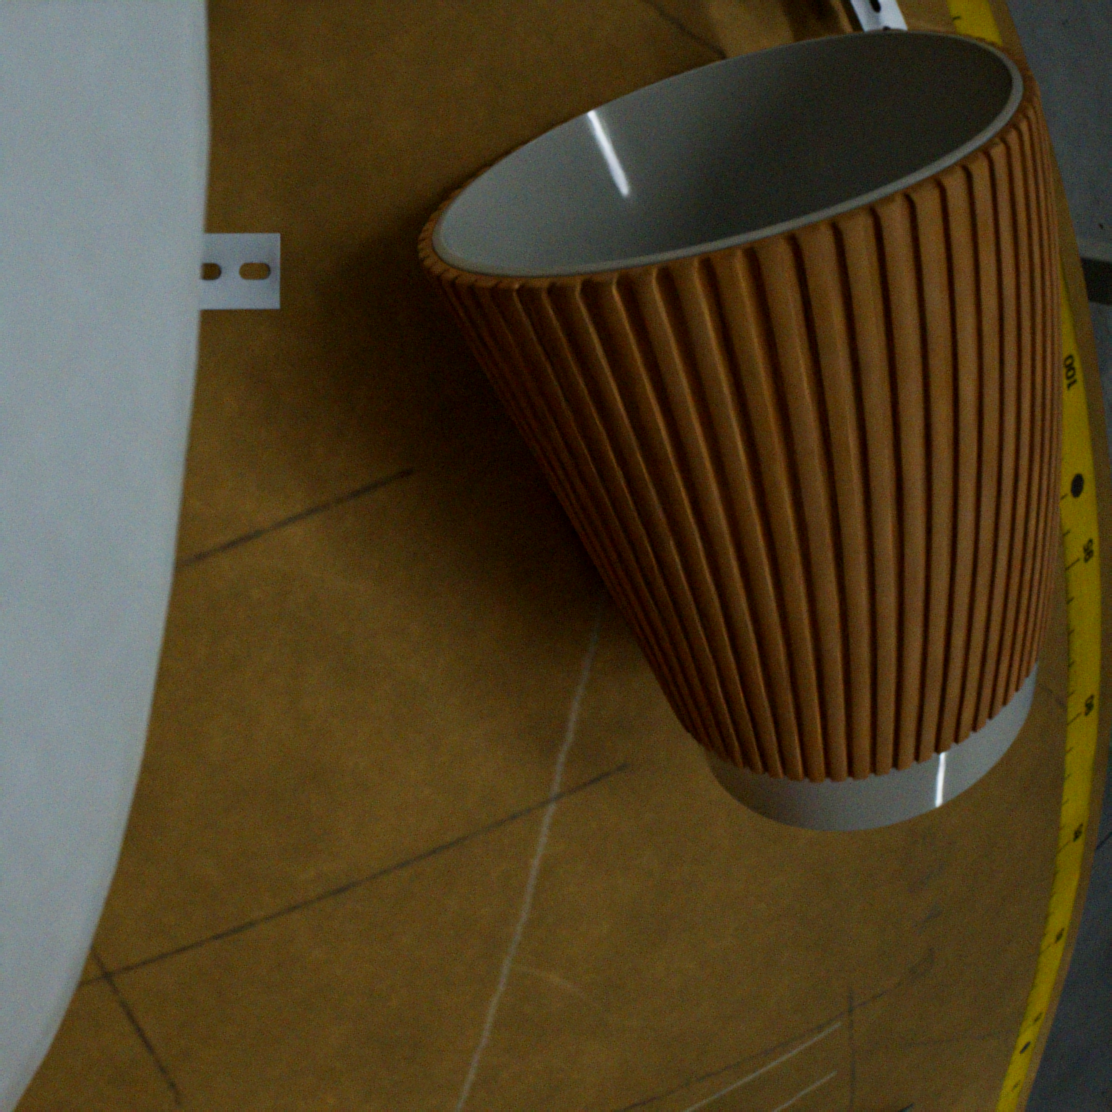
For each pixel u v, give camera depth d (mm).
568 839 238
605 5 204
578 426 152
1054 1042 1540
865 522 136
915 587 139
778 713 162
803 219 118
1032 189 117
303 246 208
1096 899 1437
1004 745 164
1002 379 126
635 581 167
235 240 190
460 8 202
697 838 242
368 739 228
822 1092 269
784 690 158
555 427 156
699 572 153
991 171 113
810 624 149
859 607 143
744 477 137
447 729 230
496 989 245
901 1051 271
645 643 182
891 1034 268
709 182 206
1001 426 129
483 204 193
